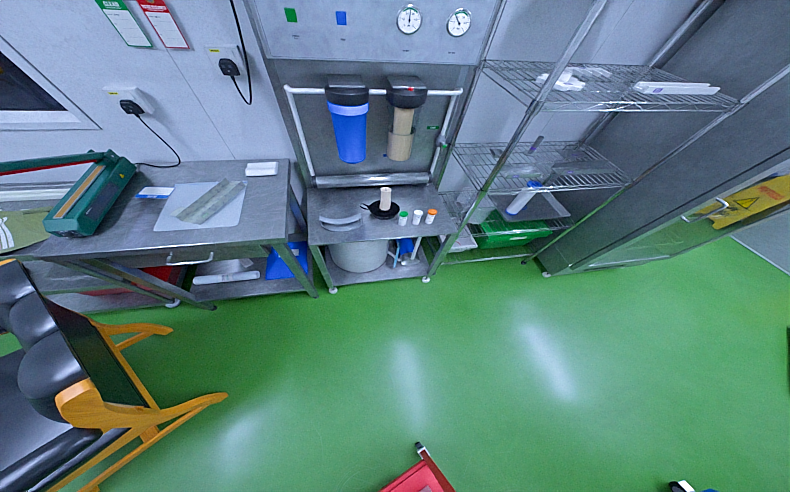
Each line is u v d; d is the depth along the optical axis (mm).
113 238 789
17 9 629
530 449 1178
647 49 968
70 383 537
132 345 1335
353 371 1334
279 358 1347
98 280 1082
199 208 895
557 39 886
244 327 1437
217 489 1020
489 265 1853
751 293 1867
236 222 868
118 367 867
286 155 1147
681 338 1594
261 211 912
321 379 1299
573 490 1098
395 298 1625
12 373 854
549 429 1234
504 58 916
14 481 575
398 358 1392
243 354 1347
